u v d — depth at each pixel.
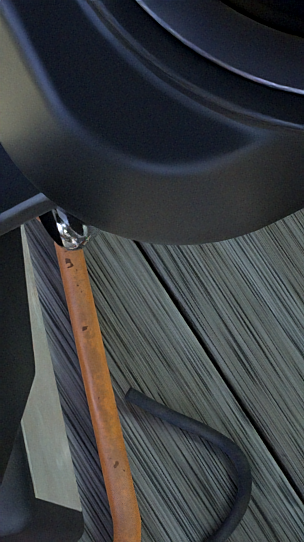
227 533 0.662
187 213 0.088
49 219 0.108
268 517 0.673
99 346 0.675
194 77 0.078
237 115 0.083
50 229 0.109
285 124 0.078
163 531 0.666
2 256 0.111
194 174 0.084
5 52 0.085
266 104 0.078
